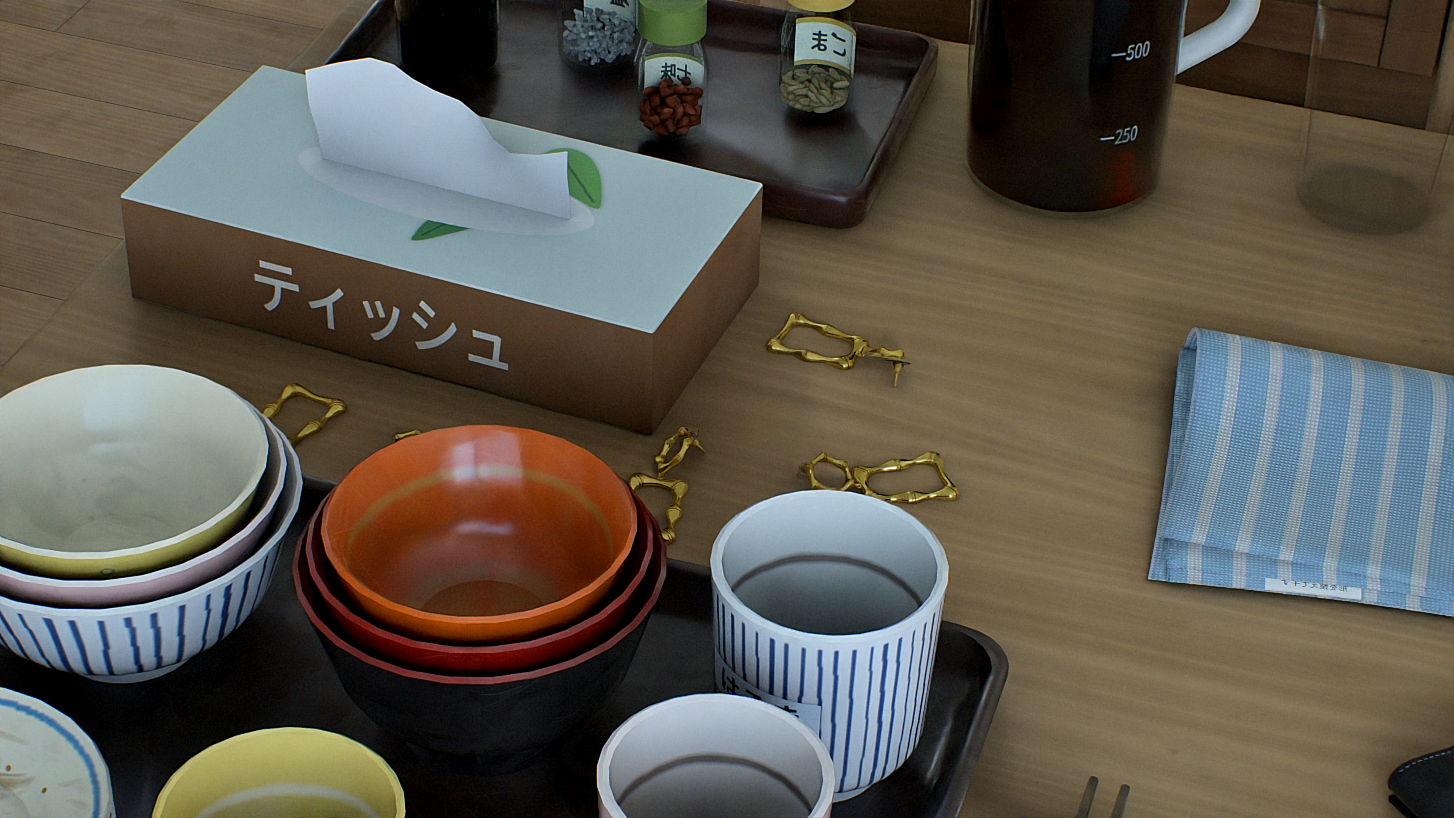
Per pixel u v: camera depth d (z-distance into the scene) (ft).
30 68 9.341
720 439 3.747
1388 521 3.604
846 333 3.956
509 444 3.226
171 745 3.213
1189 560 3.541
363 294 3.798
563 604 2.978
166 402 3.348
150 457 3.367
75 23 9.597
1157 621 3.473
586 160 3.977
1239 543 3.562
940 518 3.625
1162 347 3.952
